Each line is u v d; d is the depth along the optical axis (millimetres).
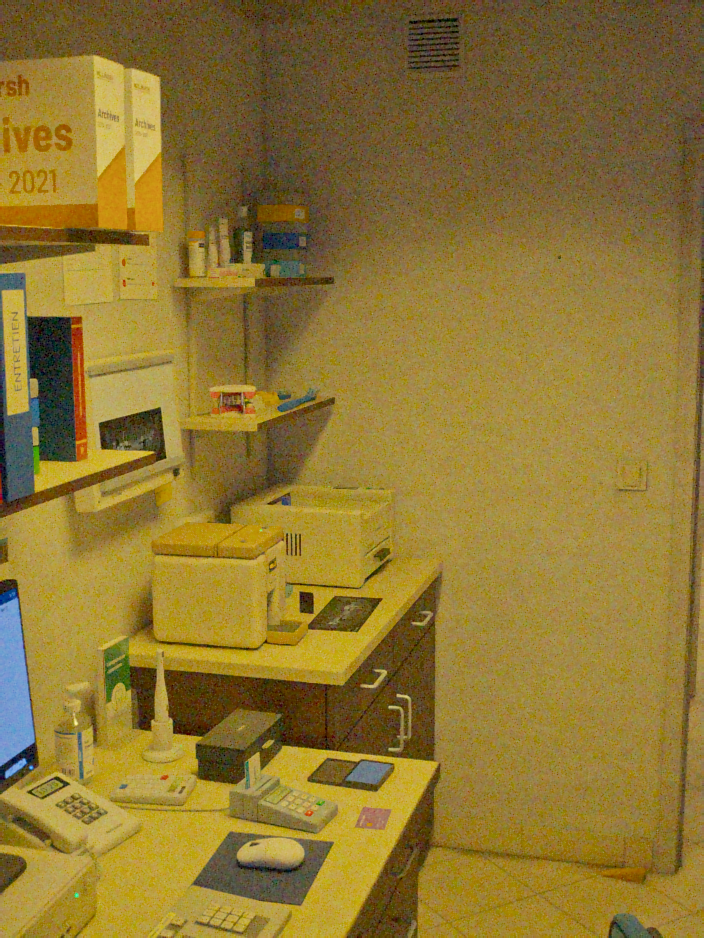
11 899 1707
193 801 2253
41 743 2391
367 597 3066
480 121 3292
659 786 3442
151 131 1953
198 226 3046
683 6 3105
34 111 1797
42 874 1780
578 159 3238
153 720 2460
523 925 3196
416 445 3483
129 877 1965
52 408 2026
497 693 3531
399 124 3354
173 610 2659
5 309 1646
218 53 3122
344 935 1791
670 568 3328
